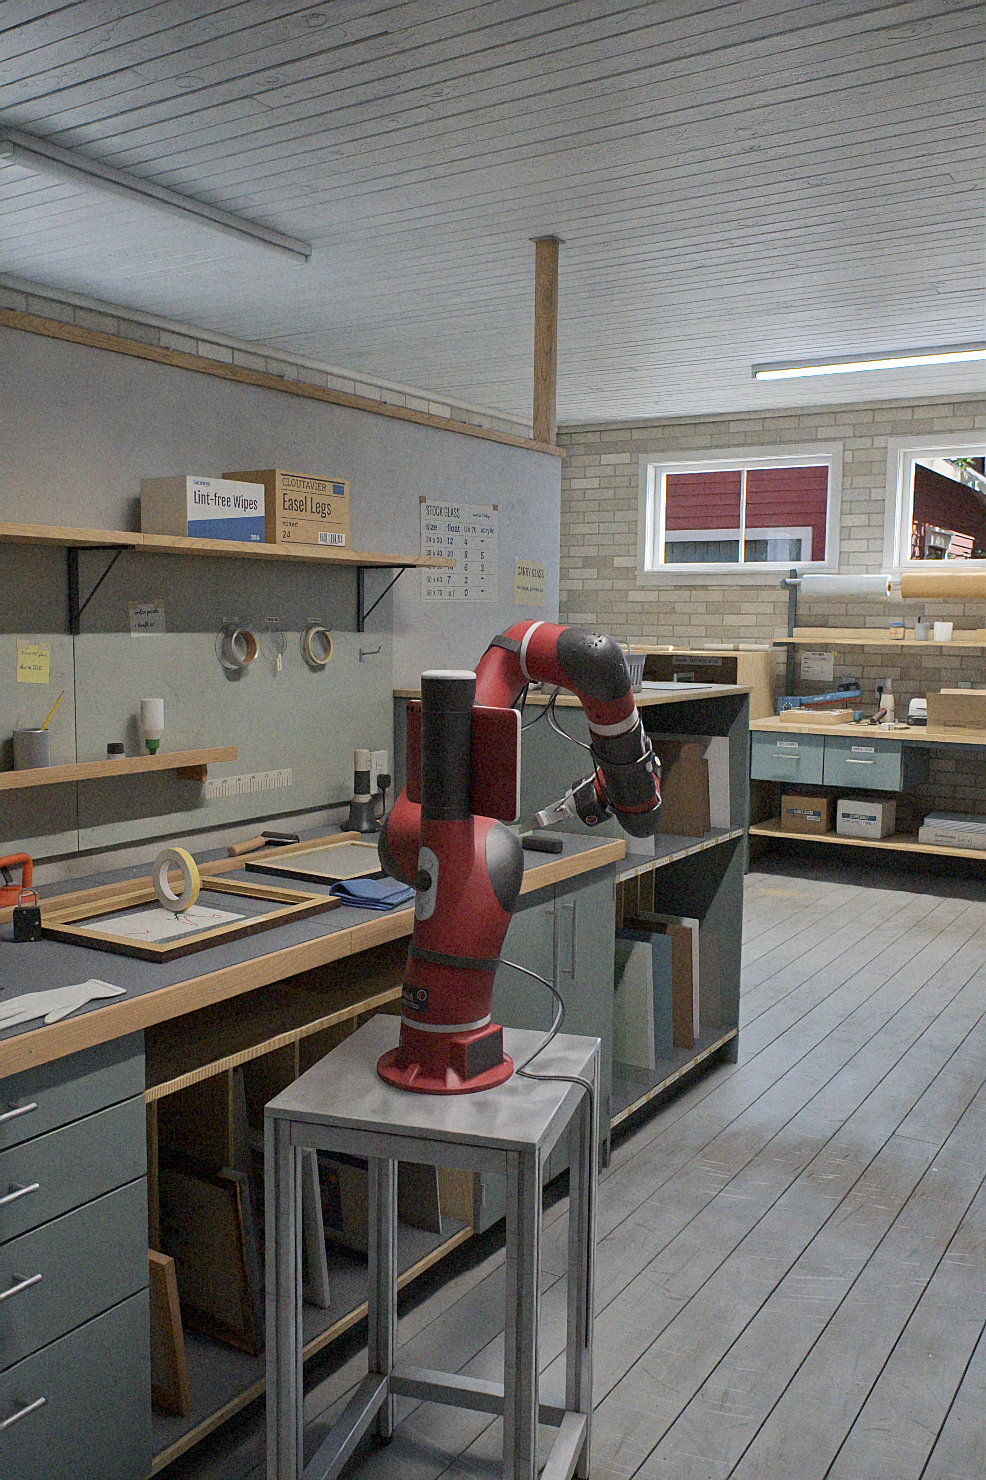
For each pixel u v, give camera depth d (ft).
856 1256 9.353
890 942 18.507
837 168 11.443
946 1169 10.857
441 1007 5.914
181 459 9.208
